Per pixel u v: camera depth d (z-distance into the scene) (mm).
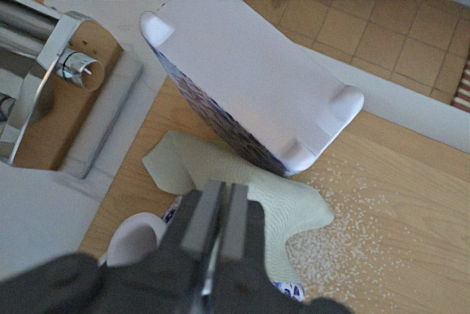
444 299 326
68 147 313
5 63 255
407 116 377
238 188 89
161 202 350
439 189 345
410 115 378
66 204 370
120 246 149
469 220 339
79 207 369
